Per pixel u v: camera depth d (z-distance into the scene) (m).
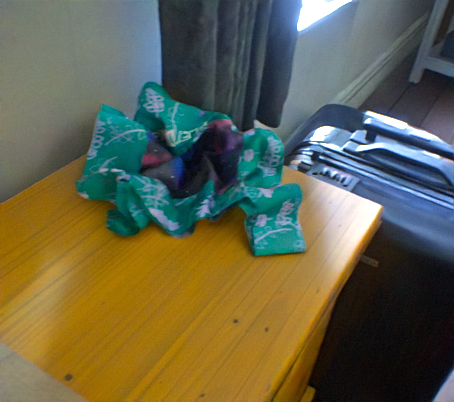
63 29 0.589
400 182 0.725
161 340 0.427
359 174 0.727
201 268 0.498
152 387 0.391
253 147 0.586
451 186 0.711
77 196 0.571
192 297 0.467
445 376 0.727
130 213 0.524
